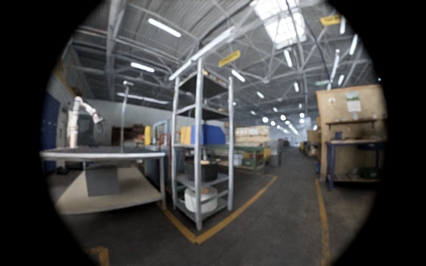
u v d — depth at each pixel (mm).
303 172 2724
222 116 1421
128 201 931
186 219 1091
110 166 1097
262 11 4576
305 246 554
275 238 740
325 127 1873
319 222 769
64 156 510
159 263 498
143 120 7363
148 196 1127
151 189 1332
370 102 1109
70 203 541
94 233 540
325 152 1852
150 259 512
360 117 1303
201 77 1025
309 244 558
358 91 1289
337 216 737
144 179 1681
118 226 751
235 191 1908
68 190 707
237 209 1316
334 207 909
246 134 5261
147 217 1019
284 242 667
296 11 3839
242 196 1695
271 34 6275
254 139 4960
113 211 953
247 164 2679
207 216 1067
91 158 701
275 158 3861
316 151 5661
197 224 939
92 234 518
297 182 2050
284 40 6467
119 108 6121
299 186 1826
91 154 698
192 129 1221
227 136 10717
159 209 1225
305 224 814
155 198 1133
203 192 1405
